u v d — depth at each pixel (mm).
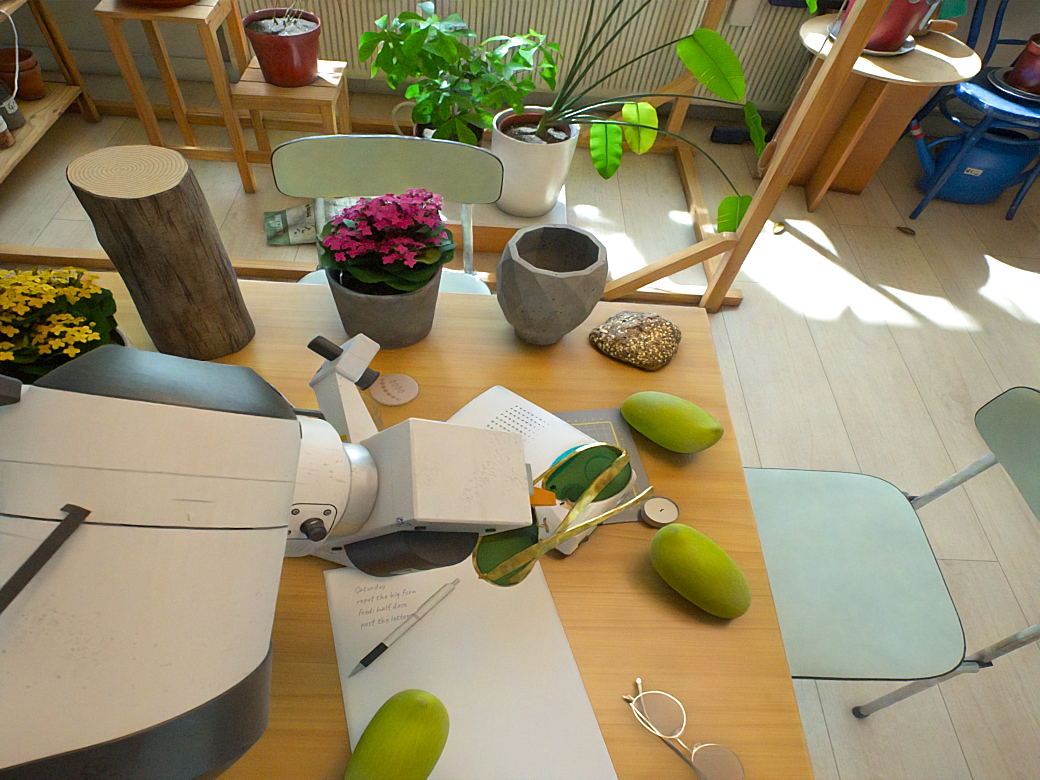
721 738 635
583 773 607
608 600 714
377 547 391
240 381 246
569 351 940
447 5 2357
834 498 1142
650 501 780
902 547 1085
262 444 237
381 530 369
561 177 1969
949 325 2117
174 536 213
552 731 628
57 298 685
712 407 894
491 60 1925
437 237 836
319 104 1987
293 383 869
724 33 2422
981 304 2196
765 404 1850
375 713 627
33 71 2204
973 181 2482
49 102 2279
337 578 707
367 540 397
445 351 923
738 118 2840
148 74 2716
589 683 658
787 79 2568
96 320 703
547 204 2055
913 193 2595
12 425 222
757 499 1131
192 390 226
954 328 2110
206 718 215
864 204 2519
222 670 222
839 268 2259
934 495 1129
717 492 810
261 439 237
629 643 686
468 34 1773
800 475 1166
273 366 884
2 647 200
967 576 1559
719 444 856
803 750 633
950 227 2466
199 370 238
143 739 202
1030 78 2155
